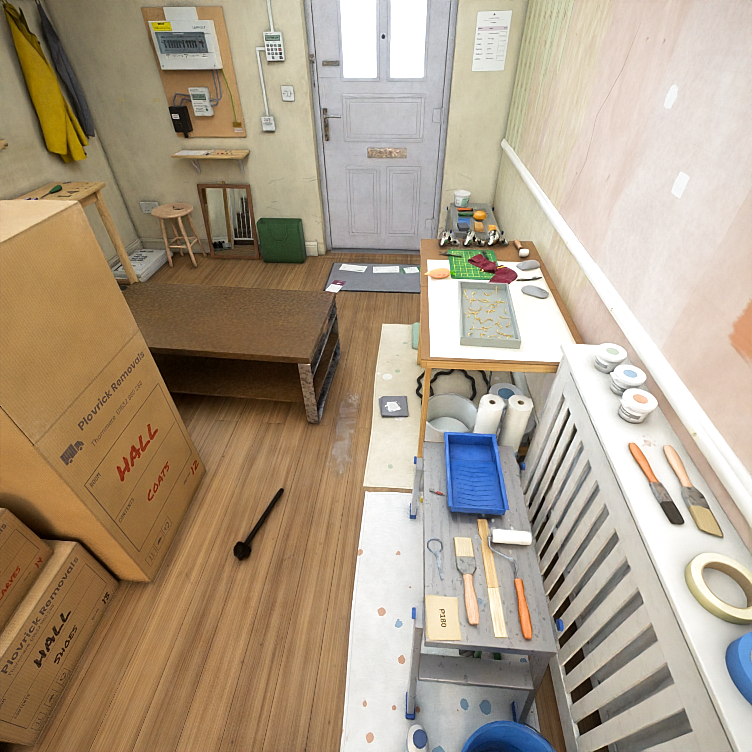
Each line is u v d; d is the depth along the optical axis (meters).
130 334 1.346
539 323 1.501
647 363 1.075
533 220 2.203
